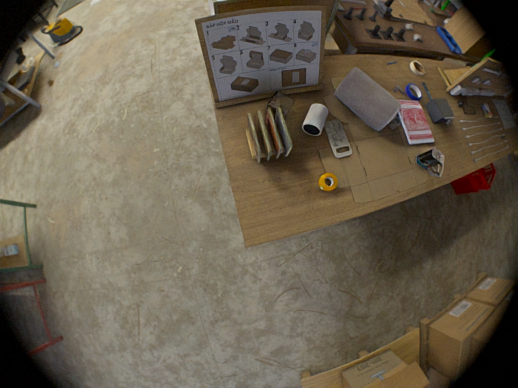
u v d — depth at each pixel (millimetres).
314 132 713
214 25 522
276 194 703
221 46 581
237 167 718
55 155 1537
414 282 1369
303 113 758
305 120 698
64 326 1246
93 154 1537
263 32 569
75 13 2006
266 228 683
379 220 1461
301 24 562
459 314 1066
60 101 1651
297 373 1245
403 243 1430
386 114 626
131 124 1585
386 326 1306
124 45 1768
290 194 703
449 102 802
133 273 1375
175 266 1393
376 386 801
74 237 1408
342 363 1255
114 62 1723
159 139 1560
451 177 724
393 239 1436
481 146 762
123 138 1562
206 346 1286
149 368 1227
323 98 769
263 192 703
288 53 641
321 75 730
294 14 532
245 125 746
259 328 1320
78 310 1291
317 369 1249
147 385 1188
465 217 1466
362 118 719
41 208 1443
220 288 1371
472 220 1460
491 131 783
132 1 1953
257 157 666
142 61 1713
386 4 796
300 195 703
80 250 1390
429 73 832
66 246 1391
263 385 1223
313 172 718
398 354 1160
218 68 639
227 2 624
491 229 1439
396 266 1397
